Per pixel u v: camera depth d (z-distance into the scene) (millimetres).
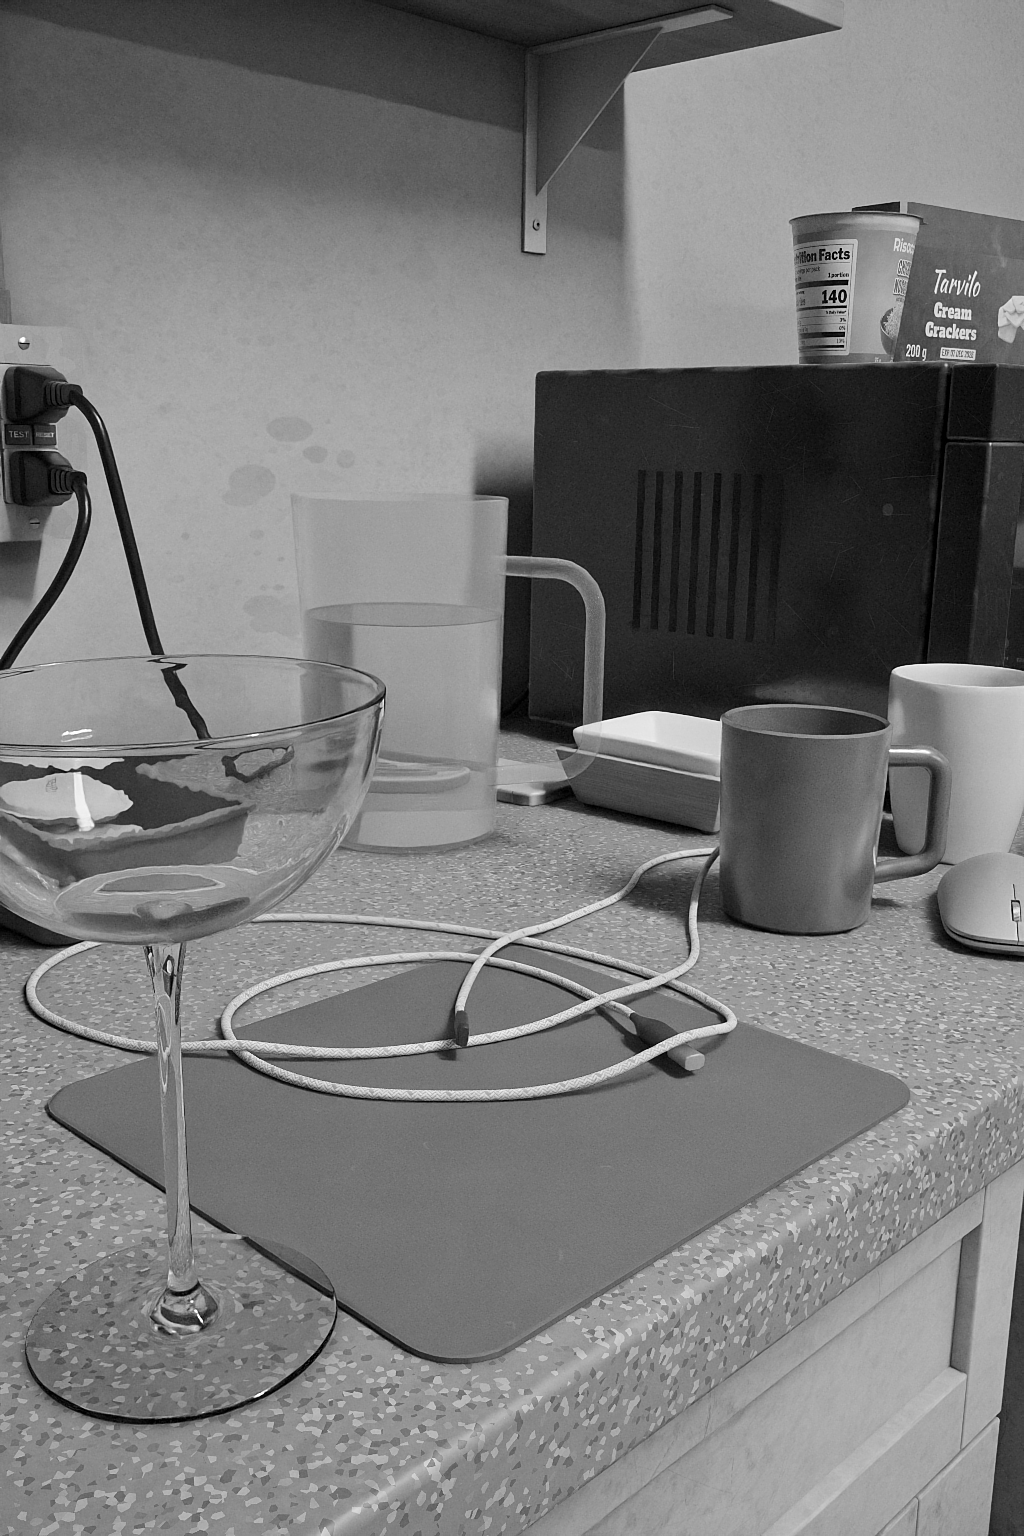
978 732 762
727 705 975
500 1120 485
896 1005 594
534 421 1060
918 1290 564
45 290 843
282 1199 433
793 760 653
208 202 909
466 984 593
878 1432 557
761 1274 417
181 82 882
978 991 611
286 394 975
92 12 835
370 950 647
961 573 844
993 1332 605
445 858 788
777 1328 429
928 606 865
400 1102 497
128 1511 311
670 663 1004
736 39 1044
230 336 936
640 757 862
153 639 793
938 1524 597
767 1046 547
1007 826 786
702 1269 404
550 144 1085
